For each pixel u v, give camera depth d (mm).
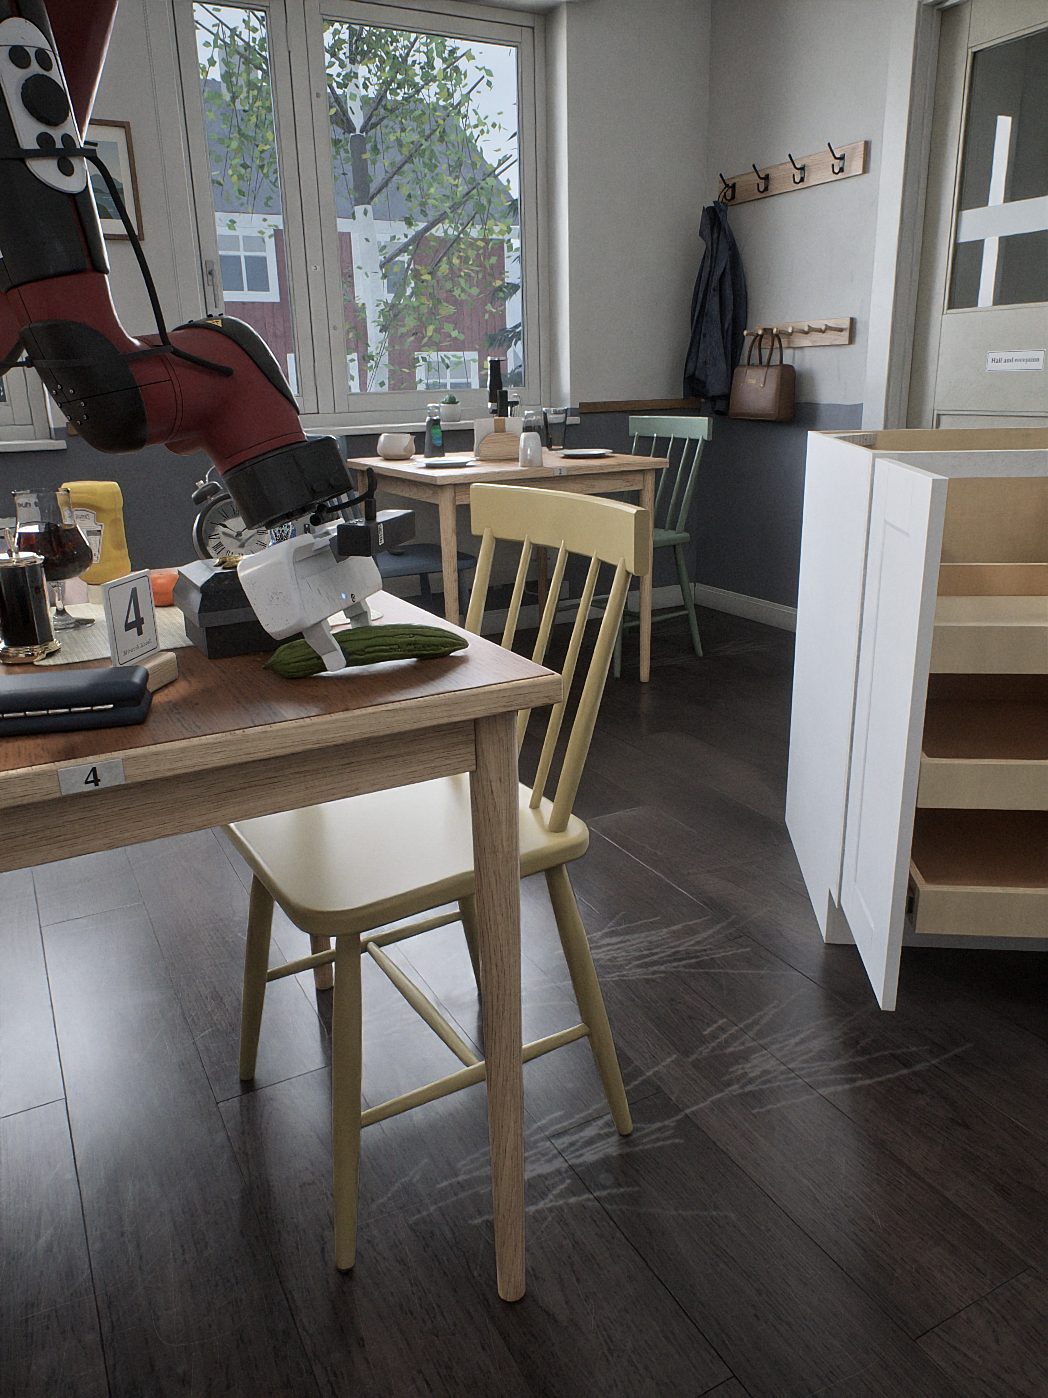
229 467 871
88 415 765
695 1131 1386
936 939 1807
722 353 3982
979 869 1689
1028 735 1775
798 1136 1373
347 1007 1136
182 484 3411
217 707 837
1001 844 1776
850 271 3495
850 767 1649
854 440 2008
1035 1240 1200
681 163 3991
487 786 939
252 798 841
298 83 3406
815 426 3756
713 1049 1554
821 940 1843
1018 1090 1449
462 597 3221
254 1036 1483
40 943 1897
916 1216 1239
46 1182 1325
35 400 3276
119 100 3048
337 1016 1139
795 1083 1475
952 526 2090
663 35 3820
